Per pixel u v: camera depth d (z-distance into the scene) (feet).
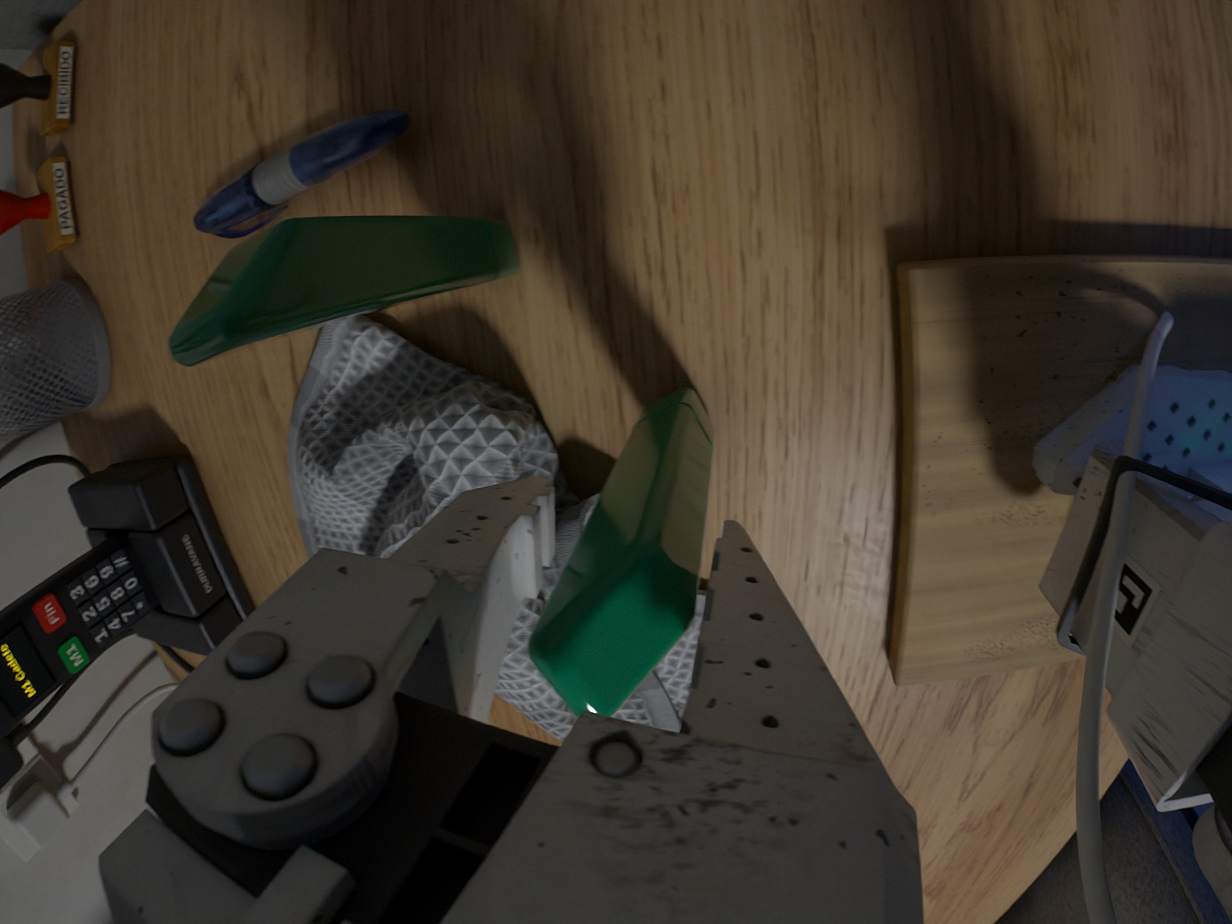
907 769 0.762
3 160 0.642
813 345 0.552
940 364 0.482
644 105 0.490
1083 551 0.369
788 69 0.448
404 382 0.635
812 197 0.494
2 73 0.407
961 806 0.782
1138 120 0.366
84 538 0.978
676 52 0.461
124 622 0.717
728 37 0.446
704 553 0.673
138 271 0.685
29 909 0.560
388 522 0.636
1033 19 0.359
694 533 0.362
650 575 0.284
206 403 0.752
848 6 0.407
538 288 0.586
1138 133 0.372
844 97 0.447
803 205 0.499
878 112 0.446
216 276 0.244
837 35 0.422
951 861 0.856
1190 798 0.201
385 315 0.633
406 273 0.359
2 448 0.757
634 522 0.315
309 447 0.665
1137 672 0.266
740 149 0.490
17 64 0.586
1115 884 0.637
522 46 0.483
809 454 0.598
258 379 0.710
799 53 0.439
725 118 0.480
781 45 0.439
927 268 0.451
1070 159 0.410
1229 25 0.264
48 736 0.786
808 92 0.453
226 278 0.234
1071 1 0.335
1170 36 0.307
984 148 0.433
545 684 0.635
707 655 0.209
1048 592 0.411
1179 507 0.270
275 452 0.755
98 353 0.734
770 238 0.519
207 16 0.502
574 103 0.500
